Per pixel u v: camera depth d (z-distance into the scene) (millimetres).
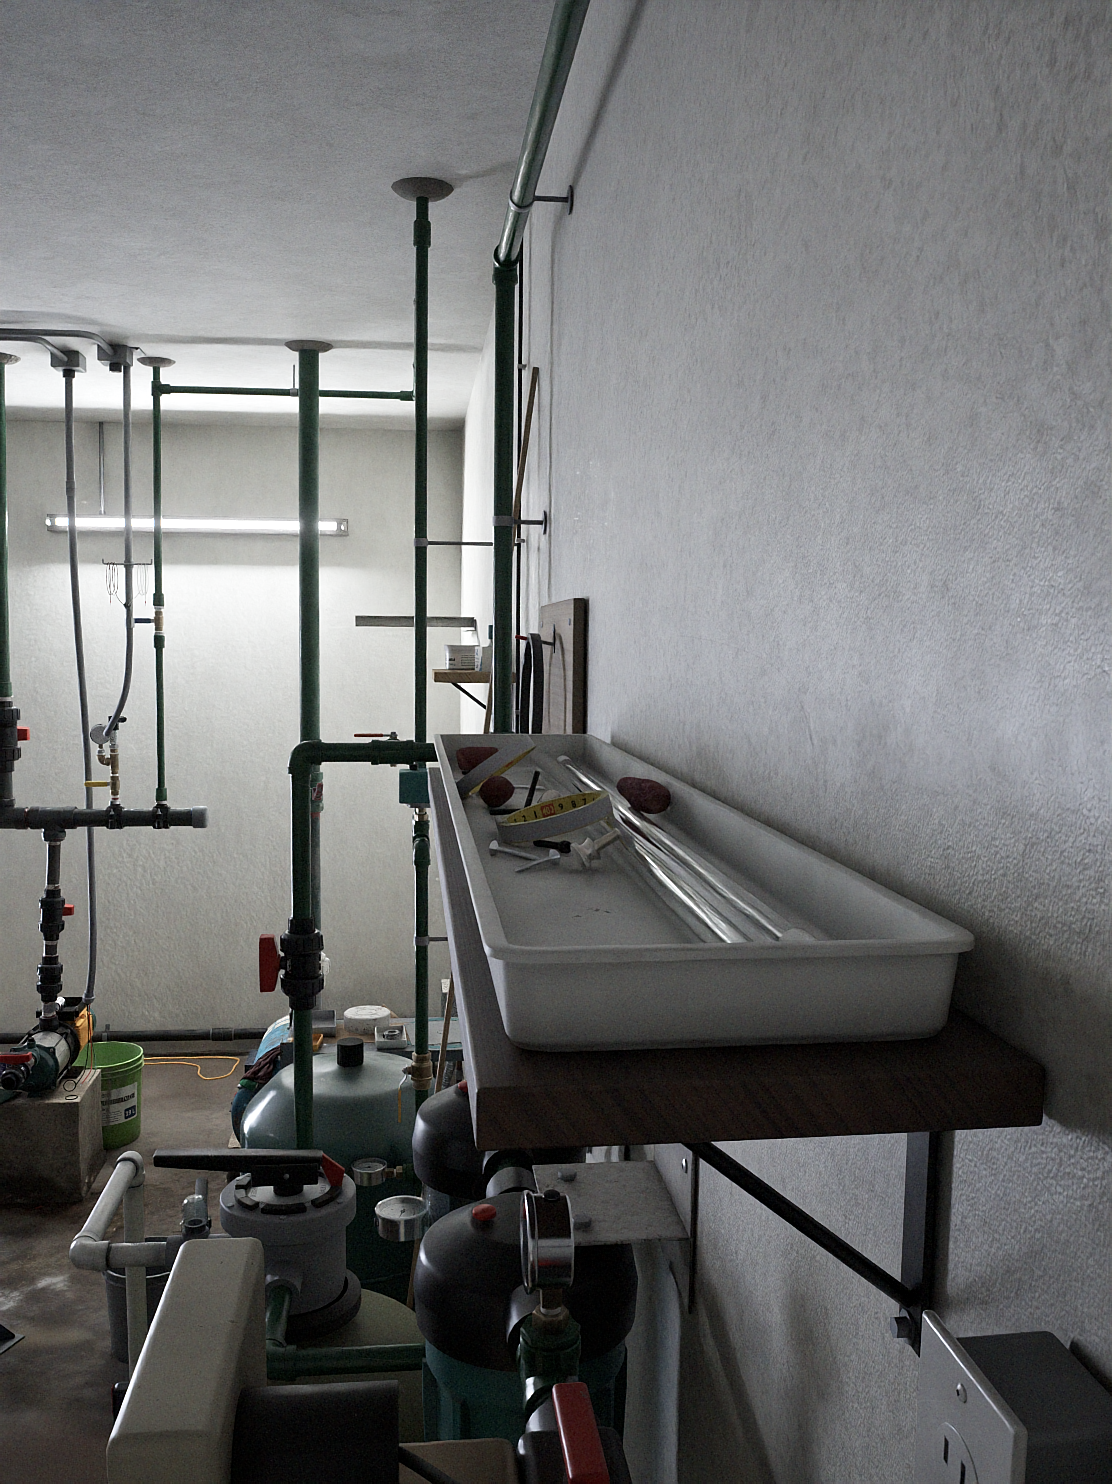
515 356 2653
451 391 4502
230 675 5333
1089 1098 411
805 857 631
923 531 547
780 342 757
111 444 5194
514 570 2672
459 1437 979
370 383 4370
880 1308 593
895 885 579
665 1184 1072
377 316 3456
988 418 484
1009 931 467
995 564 479
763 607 795
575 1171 1085
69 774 5283
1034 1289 445
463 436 5193
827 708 674
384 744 2048
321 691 5386
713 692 927
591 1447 686
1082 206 413
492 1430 978
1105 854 402
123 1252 1784
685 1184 994
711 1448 925
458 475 5383
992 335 480
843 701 649
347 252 2879
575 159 1694
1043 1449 366
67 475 3951
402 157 2301
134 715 5297
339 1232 1801
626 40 1292
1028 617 453
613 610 1379
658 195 1127
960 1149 508
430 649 5429
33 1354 3100
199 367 4119
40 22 1778
